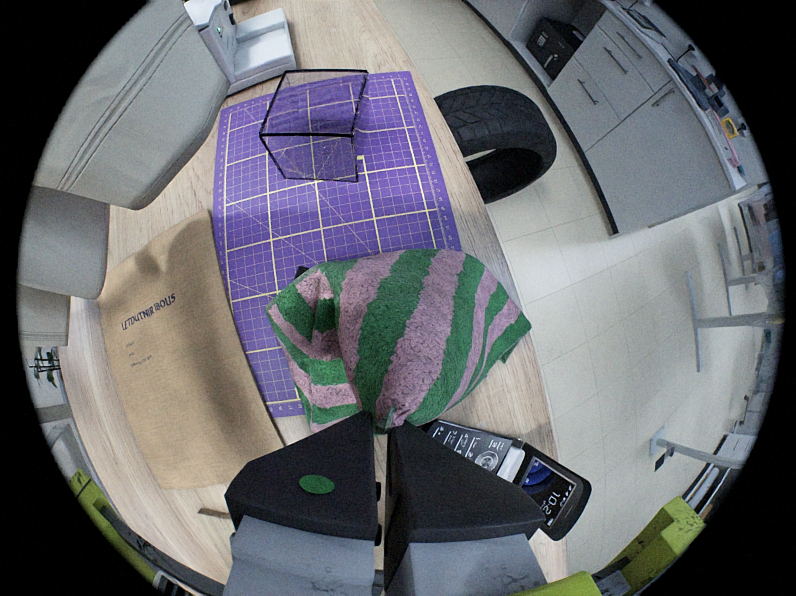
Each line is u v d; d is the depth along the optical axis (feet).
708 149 1.642
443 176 0.905
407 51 4.382
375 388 0.342
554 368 3.976
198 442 0.730
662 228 4.521
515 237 4.122
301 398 0.763
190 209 0.823
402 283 0.484
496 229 4.107
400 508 0.167
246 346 0.791
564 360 4.002
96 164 0.211
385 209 0.868
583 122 3.730
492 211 4.132
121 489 0.643
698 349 4.252
